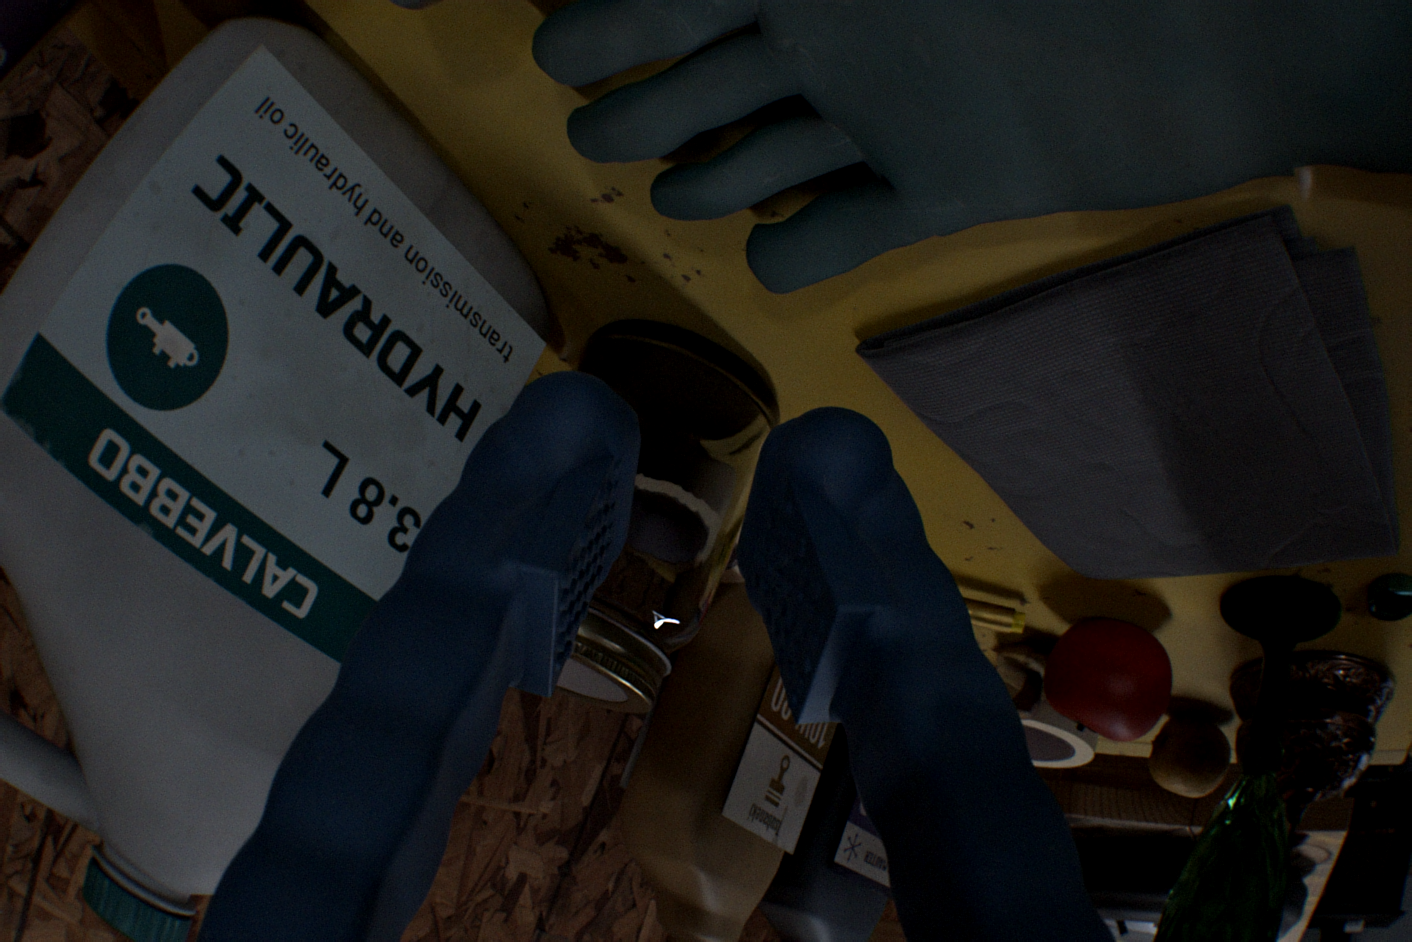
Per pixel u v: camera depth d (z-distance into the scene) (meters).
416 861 0.094
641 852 0.464
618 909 0.743
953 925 0.096
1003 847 0.096
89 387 0.202
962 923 0.094
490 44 0.250
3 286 0.370
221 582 0.238
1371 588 0.309
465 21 0.244
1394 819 2.320
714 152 0.264
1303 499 0.280
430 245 0.294
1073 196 0.211
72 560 0.202
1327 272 0.199
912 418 0.348
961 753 0.107
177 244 0.221
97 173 0.211
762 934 0.901
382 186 0.277
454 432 0.306
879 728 0.117
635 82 0.224
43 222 0.388
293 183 0.250
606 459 0.137
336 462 0.269
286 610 0.256
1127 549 0.355
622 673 0.305
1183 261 0.222
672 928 0.478
